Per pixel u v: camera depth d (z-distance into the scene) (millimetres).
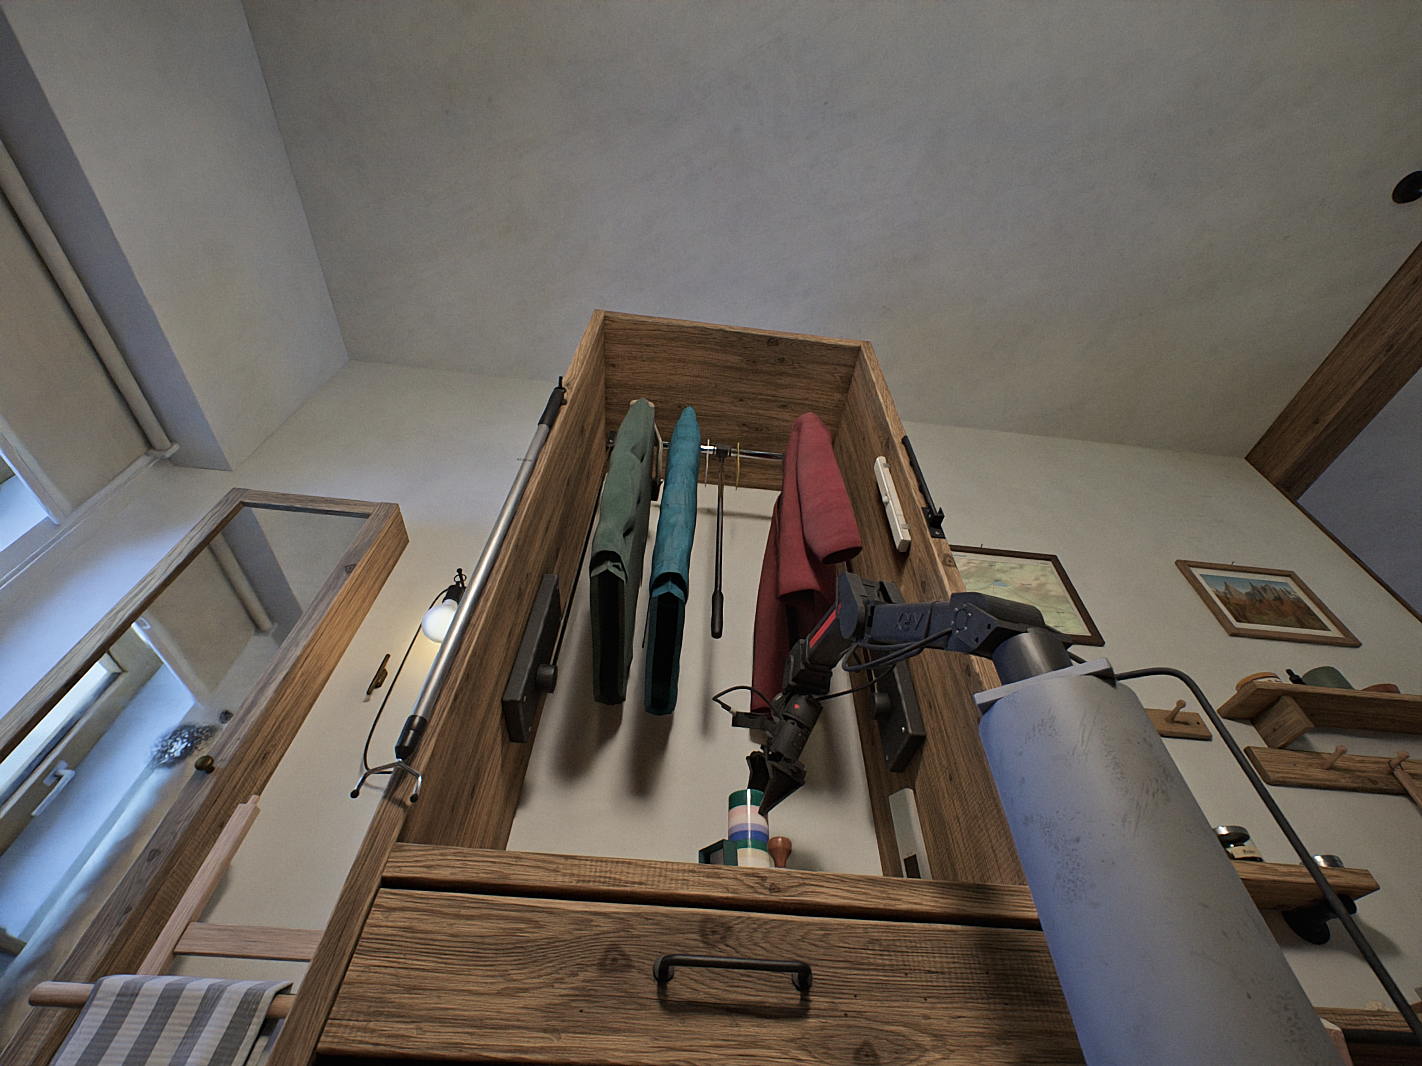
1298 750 1571
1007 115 1932
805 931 661
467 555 1788
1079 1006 372
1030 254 2200
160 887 1006
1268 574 2116
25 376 1465
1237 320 2338
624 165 2047
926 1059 591
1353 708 1605
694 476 1332
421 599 1650
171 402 1785
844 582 913
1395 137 1946
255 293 1964
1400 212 2085
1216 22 1775
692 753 1407
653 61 1864
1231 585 2054
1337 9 1750
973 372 2502
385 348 2493
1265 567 2163
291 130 2003
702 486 2155
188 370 1734
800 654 1059
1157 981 342
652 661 1275
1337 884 1189
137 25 1487
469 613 881
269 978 1026
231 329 1878
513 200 2124
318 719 1369
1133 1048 335
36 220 1422
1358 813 1480
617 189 2094
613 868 686
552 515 1337
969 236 2166
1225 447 2707
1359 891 1204
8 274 1411
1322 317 2324
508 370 2544
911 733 1103
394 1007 577
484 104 1945
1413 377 2473
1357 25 1772
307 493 1908
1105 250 2186
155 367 1712
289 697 1299
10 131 1347
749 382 1904
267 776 1251
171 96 1597
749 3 1771
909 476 1330
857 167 2035
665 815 1296
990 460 2493
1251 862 1202
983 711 515
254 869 1140
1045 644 541
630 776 1350
